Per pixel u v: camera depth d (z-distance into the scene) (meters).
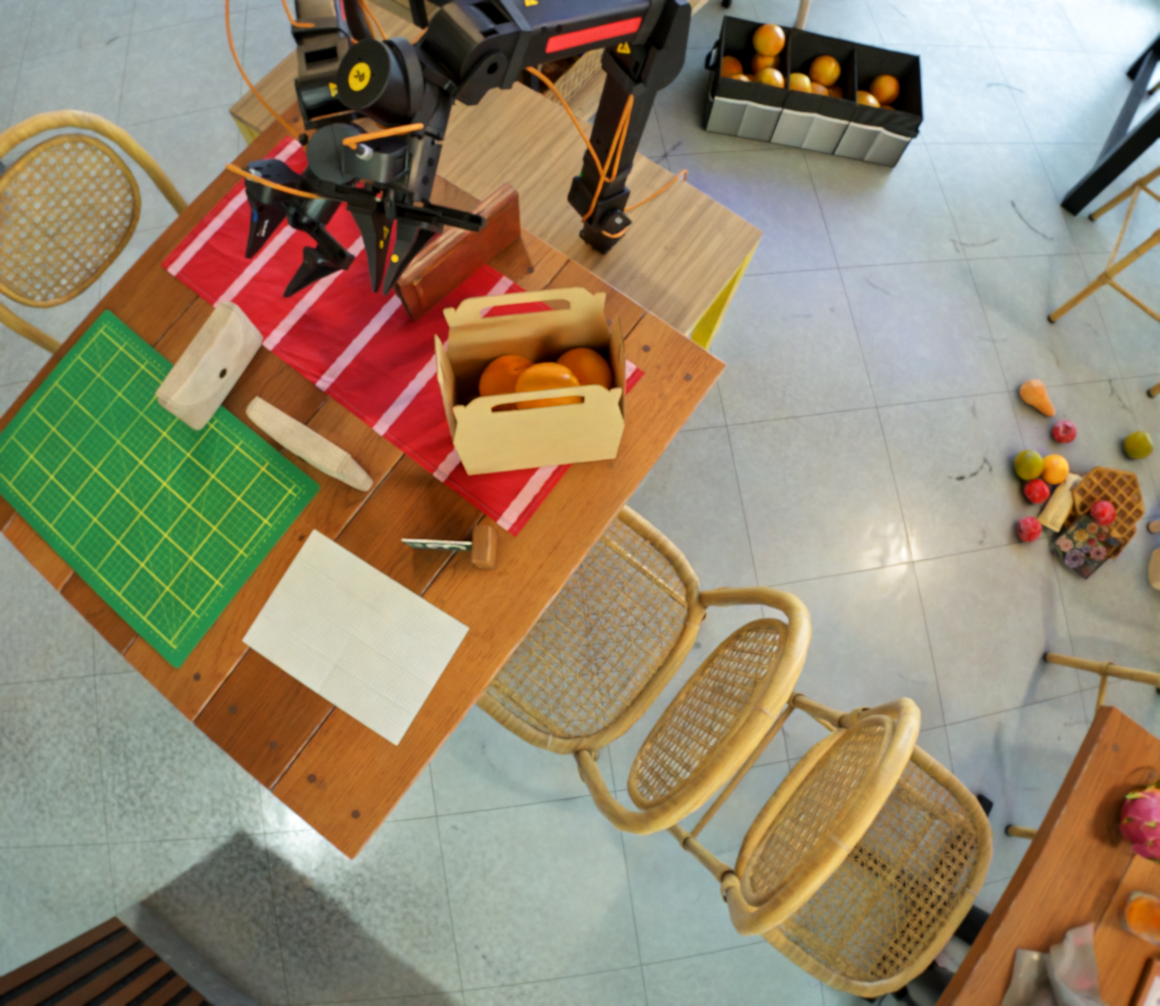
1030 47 2.063
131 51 1.965
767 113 1.814
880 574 1.663
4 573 1.605
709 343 1.500
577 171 1.136
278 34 1.980
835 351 1.786
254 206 0.801
